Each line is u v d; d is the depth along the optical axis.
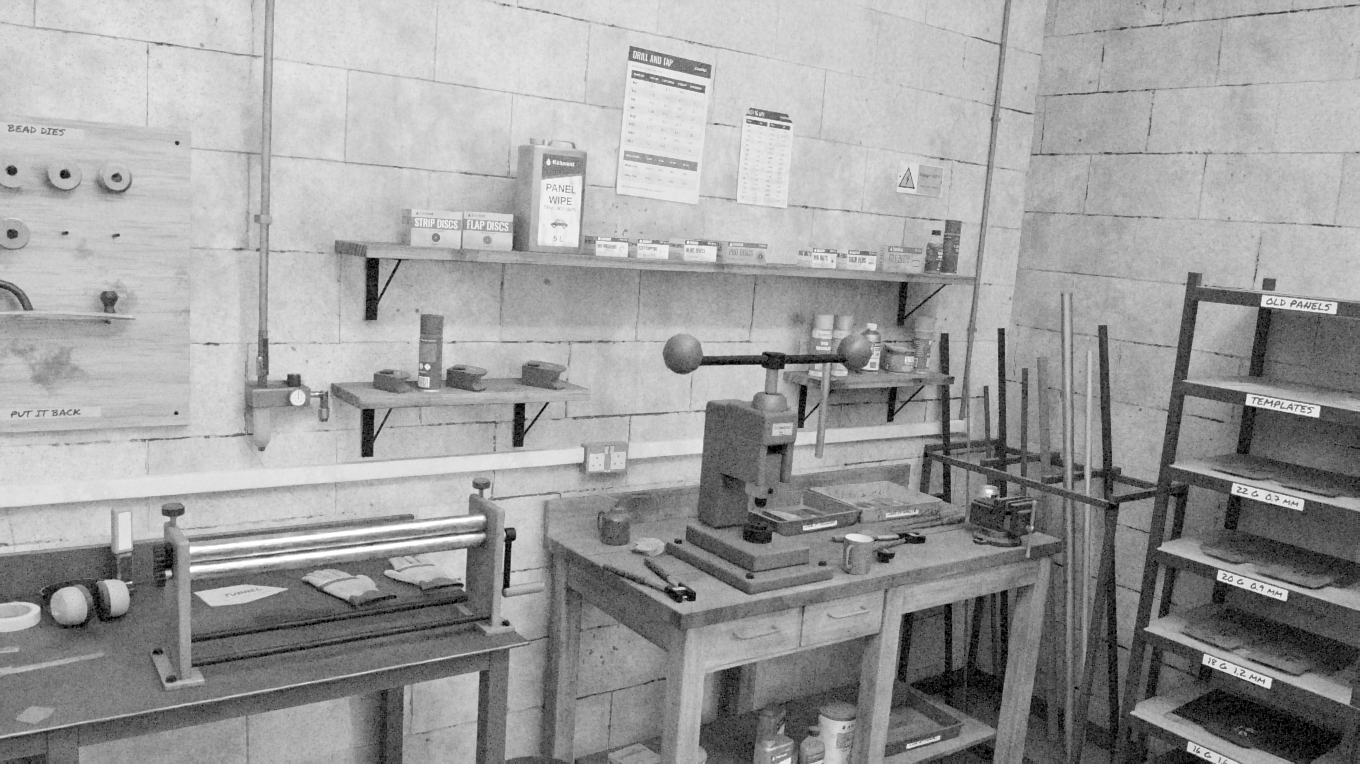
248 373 2.518
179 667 1.920
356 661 2.095
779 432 2.759
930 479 4.073
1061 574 4.036
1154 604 3.724
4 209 2.145
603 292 3.063
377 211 2.635
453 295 2.792
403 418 2.771
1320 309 2.744
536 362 2.902
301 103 2.480
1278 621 3.340
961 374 4.074
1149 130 3.681
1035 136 4.068
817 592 2.763
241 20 2.370
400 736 2.816
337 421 2.668
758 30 3.224
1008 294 4.160
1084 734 3.657
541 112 2.849
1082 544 3.958
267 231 2.434
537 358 2.975
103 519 2.381
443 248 2.502
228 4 2.348
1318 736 3.111
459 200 2.757
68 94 2.196
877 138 3.597
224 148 2.398
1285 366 3.327
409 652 2.159
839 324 3.480
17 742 1.725
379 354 2.702
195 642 2.118
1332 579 2.898
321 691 2.030
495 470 2.958
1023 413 3.819
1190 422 3.595
